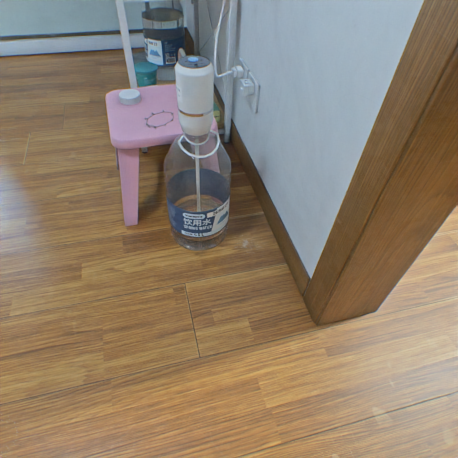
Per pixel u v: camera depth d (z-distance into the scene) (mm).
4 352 743
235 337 784
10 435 641
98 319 801
